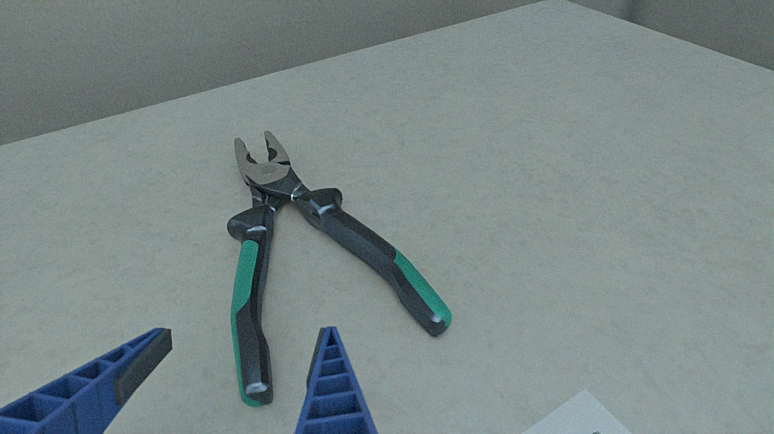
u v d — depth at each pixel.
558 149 0.357
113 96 0.519
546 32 0.523
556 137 0.369
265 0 0.541
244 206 0.319
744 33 0.706
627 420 0.205
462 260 0.277
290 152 0.365
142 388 0.223
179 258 0.285
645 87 0.425
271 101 0.425
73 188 0.339
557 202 0.313
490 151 0.358
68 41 0.473
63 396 0.122
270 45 0.571
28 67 0.469
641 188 0.321
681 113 0.390
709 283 0.259
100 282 0.272
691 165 0.338
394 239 0.291
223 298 0.261
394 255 0.256
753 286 0.257
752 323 0.240
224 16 0.529
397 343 0.237
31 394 0.114
